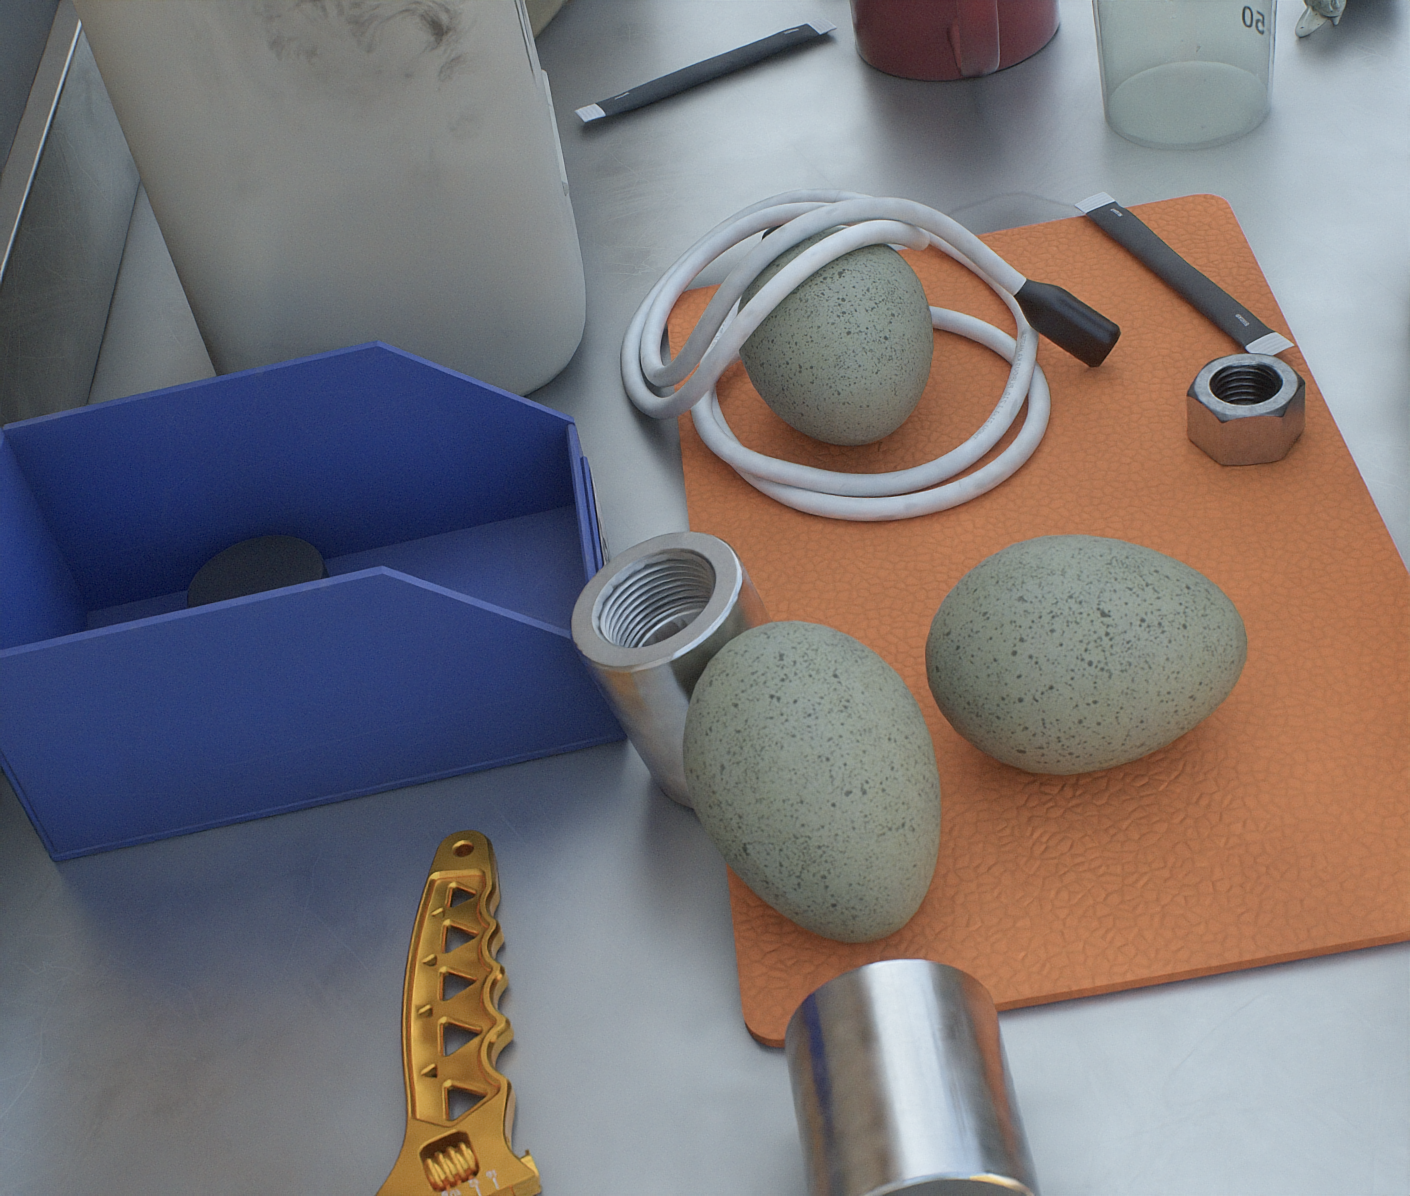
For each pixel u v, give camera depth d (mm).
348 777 592
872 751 495
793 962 525
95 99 838
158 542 659
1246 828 530
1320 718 552
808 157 803
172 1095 533
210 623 551
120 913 582
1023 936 518
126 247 844
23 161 760
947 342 697
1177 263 695
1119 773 550
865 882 499
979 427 662
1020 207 754
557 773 591
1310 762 542
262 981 555
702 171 809
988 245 733
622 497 674
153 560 664
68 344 756
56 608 642
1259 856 523
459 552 662
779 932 532
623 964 538
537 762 596
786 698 496
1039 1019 504
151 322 800
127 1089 537
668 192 802
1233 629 523
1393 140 744
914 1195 427
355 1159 509
